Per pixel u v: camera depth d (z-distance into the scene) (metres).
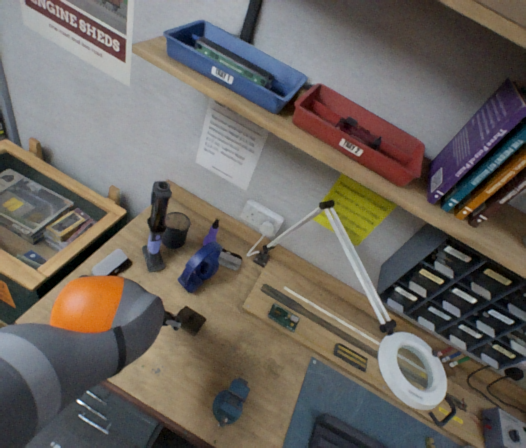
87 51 1.059
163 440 1.501
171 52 0.706
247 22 0.807
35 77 1.222
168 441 1.505
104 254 1.059
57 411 0.403
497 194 0.660
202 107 1.021
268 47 0.837
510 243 0.710
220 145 1.080
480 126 0.653
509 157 0.626
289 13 0.773
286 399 0.964
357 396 1.043
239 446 0.848
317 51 0.799
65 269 1.145
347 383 1.060
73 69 1.128
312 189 1.047
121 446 1.436
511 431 1.046
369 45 0.750
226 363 0.971
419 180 0.752
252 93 0.697
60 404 0.404
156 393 0.860
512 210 0.821
